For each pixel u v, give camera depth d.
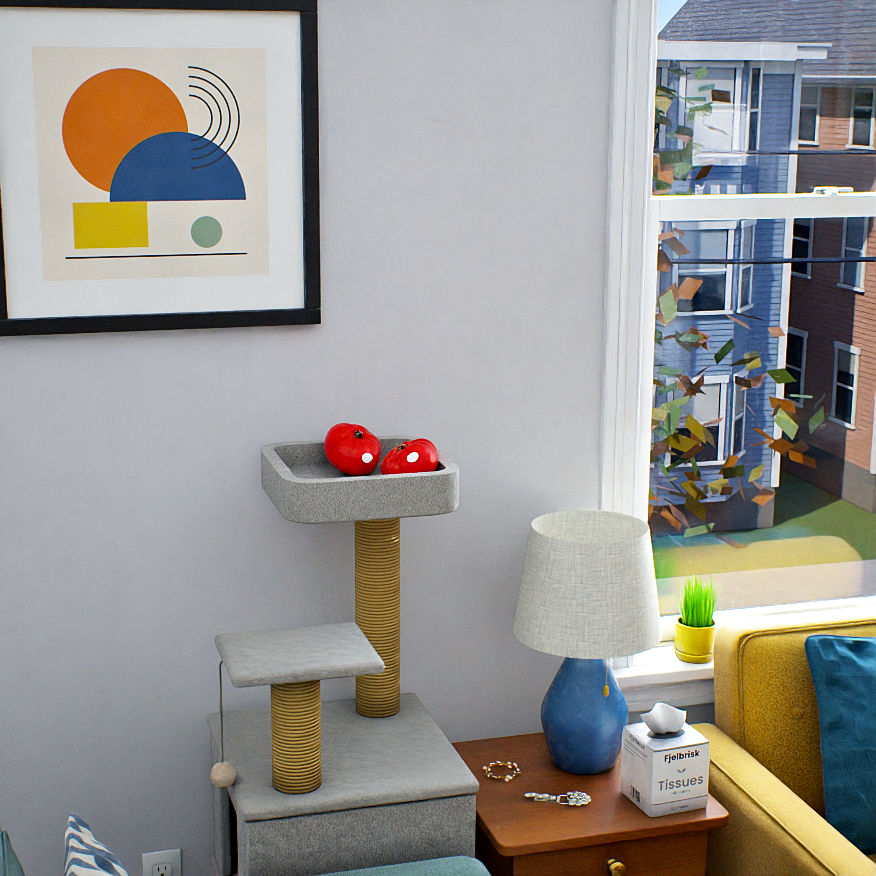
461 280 2.820
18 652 2.742
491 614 2.982
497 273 2.836
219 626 2.835
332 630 2.584
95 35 2.543
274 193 2.679
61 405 2.670
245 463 2.782
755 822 2.714
